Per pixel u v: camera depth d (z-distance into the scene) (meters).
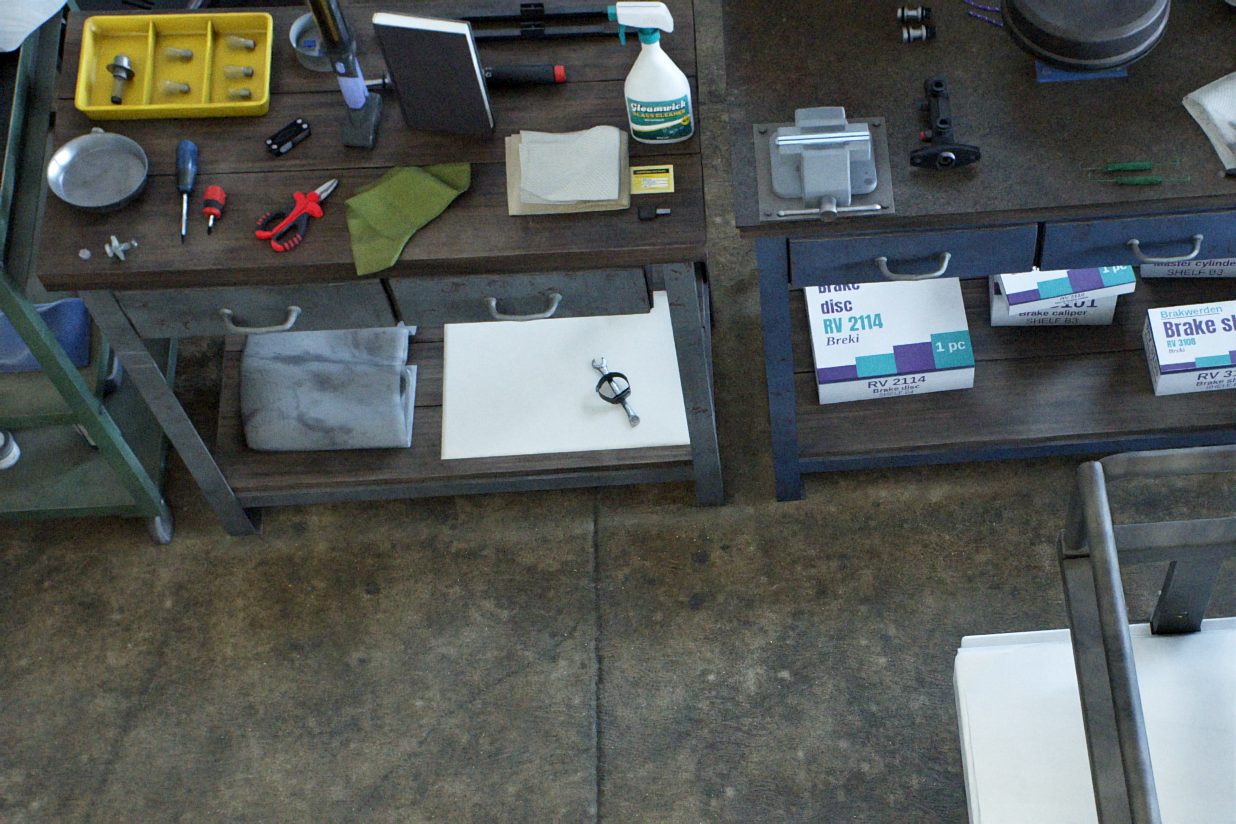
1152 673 1.544
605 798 3.482
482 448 3.654
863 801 3.480
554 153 3.081
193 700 3.575
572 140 3.090
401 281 3.079
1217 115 3.063
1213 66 3.130
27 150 3.216
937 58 3.140
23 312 3.047
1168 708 1.516
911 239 3.080
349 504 3.779
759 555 3.728
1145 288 3.841
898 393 3.709
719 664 3.613
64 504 3.604
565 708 3.568
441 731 3.545
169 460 3.825
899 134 3.064
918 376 3.666
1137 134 3.063
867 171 3.002
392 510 3.773
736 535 3.749
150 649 3.626
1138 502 3.788
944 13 3.186
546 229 3.020
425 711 3.565
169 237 3.004
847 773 3.506
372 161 3.081
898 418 3.692
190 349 3.953
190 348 3.954
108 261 2.980
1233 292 3.836
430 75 3.000
